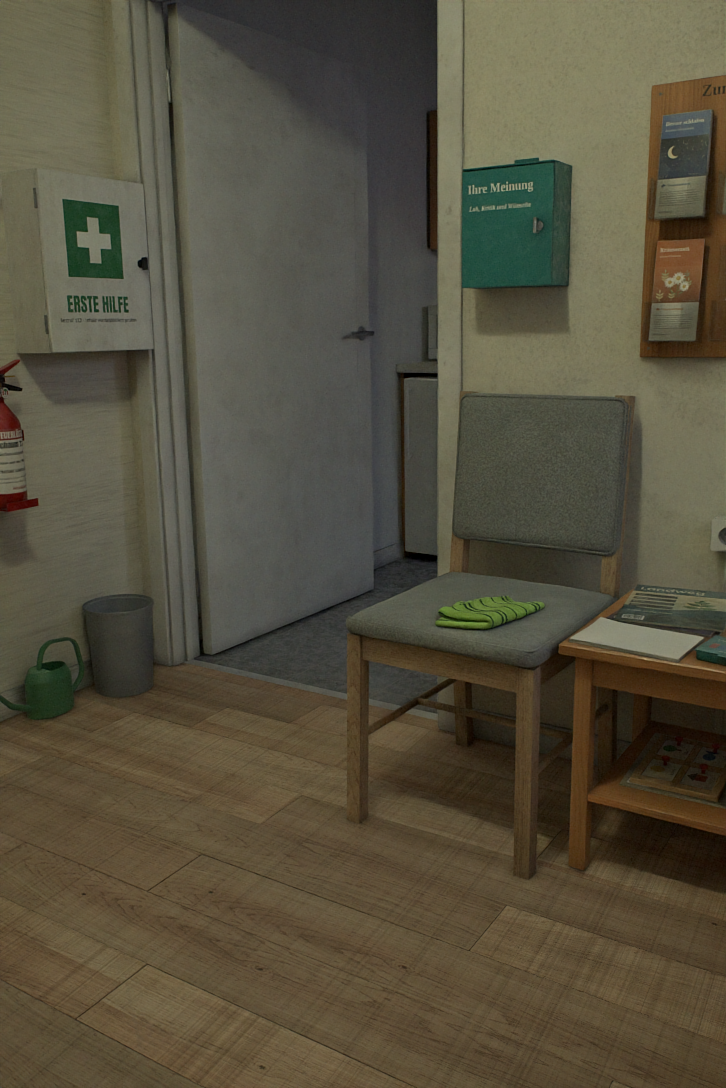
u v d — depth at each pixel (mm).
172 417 3023
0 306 2609
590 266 2181
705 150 1965
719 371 2076
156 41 2801
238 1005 1577
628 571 2272
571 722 2430
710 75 1973
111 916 1820
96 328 2705
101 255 2692
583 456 2168
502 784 2316
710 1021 1522
